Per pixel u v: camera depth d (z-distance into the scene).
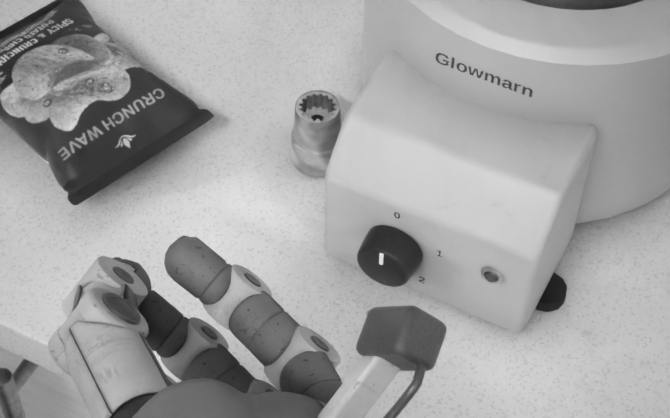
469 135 0.725
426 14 0.715
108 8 0.918
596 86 0.708
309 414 0.492
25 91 0.813
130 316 0.551
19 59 0.826
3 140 0.849
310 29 0.909
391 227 0.741
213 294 0.601
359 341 0.487
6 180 0.831
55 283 0.787
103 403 0.514
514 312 0.748
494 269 0.728
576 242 0.808
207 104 0.869
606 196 0.784
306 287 0.787
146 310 0.605
